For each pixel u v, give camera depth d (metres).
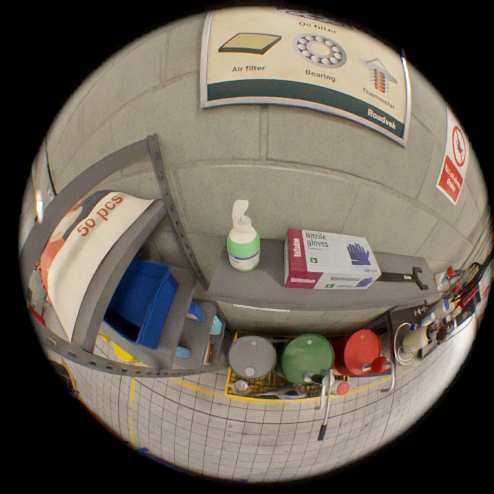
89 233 0.175
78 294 0.122
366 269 0.280
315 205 0.342
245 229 0.291
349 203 0.320
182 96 0.175
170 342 0.384
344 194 0.305
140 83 0.114
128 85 0.101
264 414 0.877
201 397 0.985
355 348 0.762
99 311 0.138
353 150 0.225
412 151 0.162
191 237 0.483
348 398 0.866
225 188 0.341
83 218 0.178
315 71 0.118
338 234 0.359
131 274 0.551
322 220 0.370
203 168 0.306
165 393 0.914
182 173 0.317
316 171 0.282
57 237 0.118
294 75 0.135
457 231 0.214
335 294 0.318
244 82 0.157
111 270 0.185
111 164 0.143
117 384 0.710
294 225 0.396
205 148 0.270
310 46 0.068
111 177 0.314
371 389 0.848
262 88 0.165
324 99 0.161
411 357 0.457
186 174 0.319
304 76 0.133
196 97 0.181
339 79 0.117
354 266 0.287
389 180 0.243
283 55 0.101
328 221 0.369
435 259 0.376
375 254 0.405
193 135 0.247
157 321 0.386
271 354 0.862
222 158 0.287
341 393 0.682
